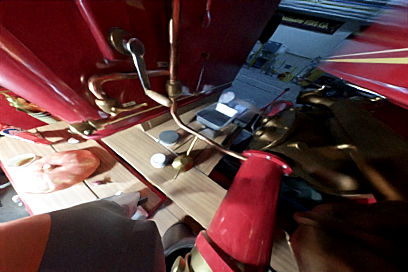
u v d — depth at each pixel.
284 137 0.336
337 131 0.358
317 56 6.279
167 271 0.395
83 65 0.186
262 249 0.195
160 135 0.437
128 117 0.351
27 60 0.145
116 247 0.059
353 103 0.464
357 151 0.276
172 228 0.473
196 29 0.294
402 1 0.271
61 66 0.169
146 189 0.388
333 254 0.110
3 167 0.358
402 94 0.082
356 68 0.181
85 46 0.172
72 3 0.138
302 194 0.615
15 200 0.311
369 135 0.287
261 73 7.144
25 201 0.313
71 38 0.157
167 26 0.215
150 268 0.055
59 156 0.331
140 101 0.338
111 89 0.249
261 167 0.339
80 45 0.168
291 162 0.370
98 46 0.183
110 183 0.378
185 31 0.275
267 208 0.247
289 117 0.416
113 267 0.052
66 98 0.205
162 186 0.350
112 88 0.249
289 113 0.453
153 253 0.062
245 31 0.477
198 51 0.360
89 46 0.175
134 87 0.288
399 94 0.083
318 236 0.129
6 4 0.112
